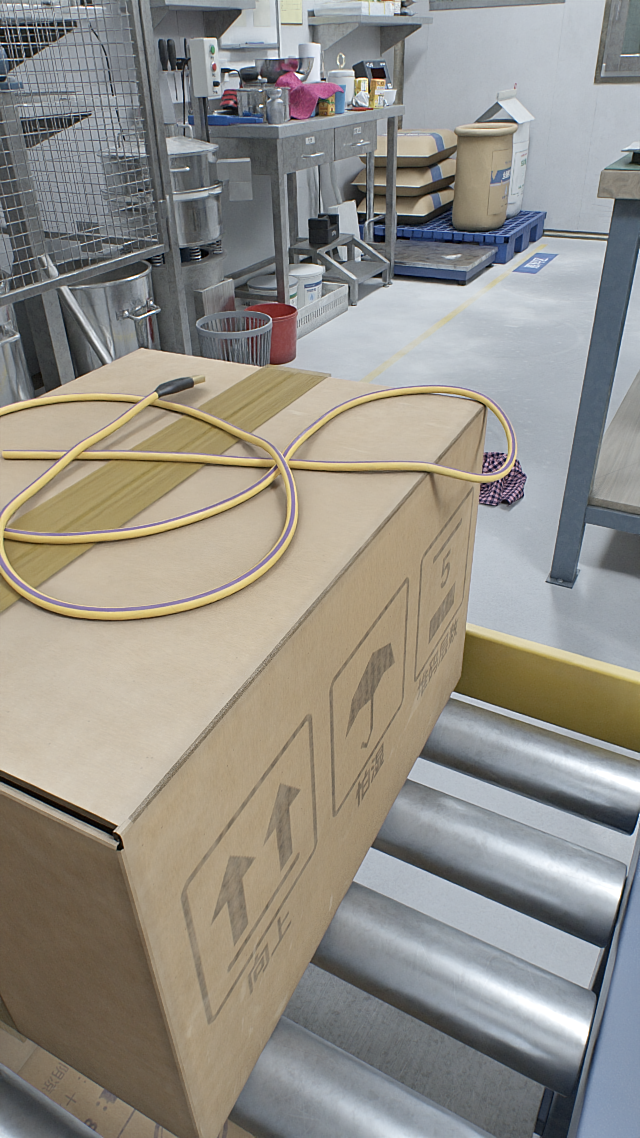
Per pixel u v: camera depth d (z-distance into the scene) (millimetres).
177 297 2035
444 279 4022
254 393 472
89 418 447
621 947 408
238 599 294
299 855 341
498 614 1639
